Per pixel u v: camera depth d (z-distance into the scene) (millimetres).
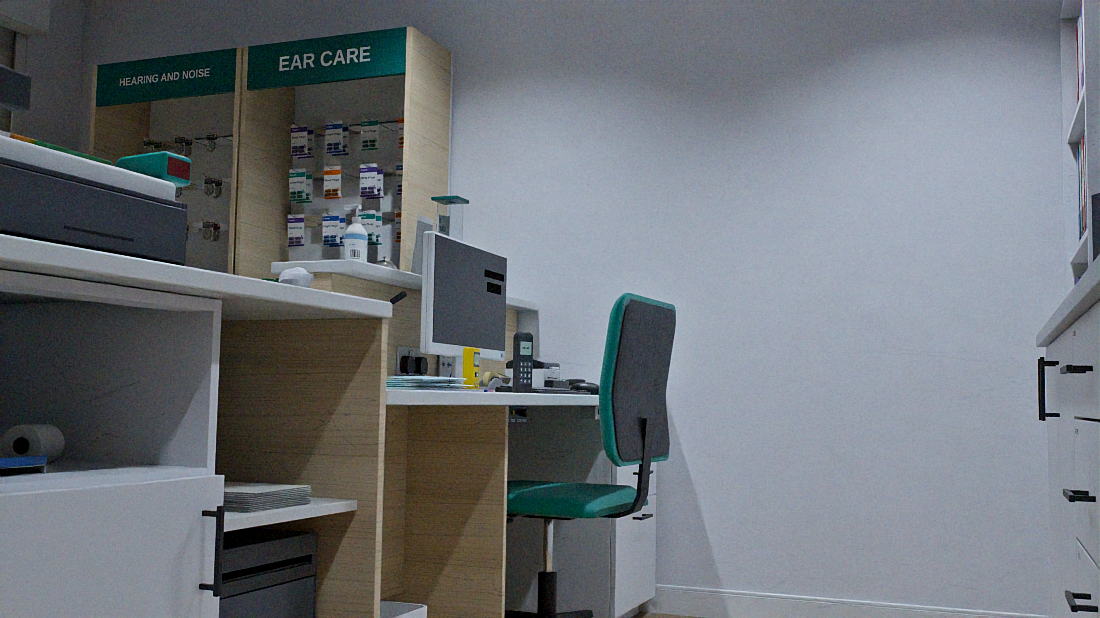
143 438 1657
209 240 4439
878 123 3602
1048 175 3400
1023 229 3413
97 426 1691
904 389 3505
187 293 1568
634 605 3484
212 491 1589
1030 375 3373
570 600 3356
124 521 1425
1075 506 1824
